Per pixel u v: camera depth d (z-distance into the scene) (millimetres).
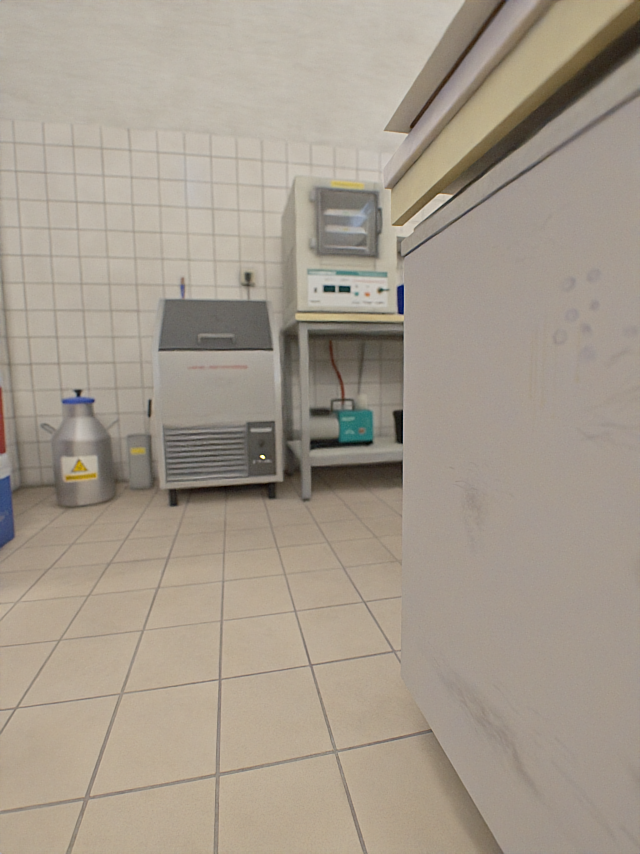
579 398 301
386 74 2508
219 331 1938
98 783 590
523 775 373
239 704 743
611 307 271
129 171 2265
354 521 1701
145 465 2250
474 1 314
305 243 1888
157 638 940
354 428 2212
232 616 1027
